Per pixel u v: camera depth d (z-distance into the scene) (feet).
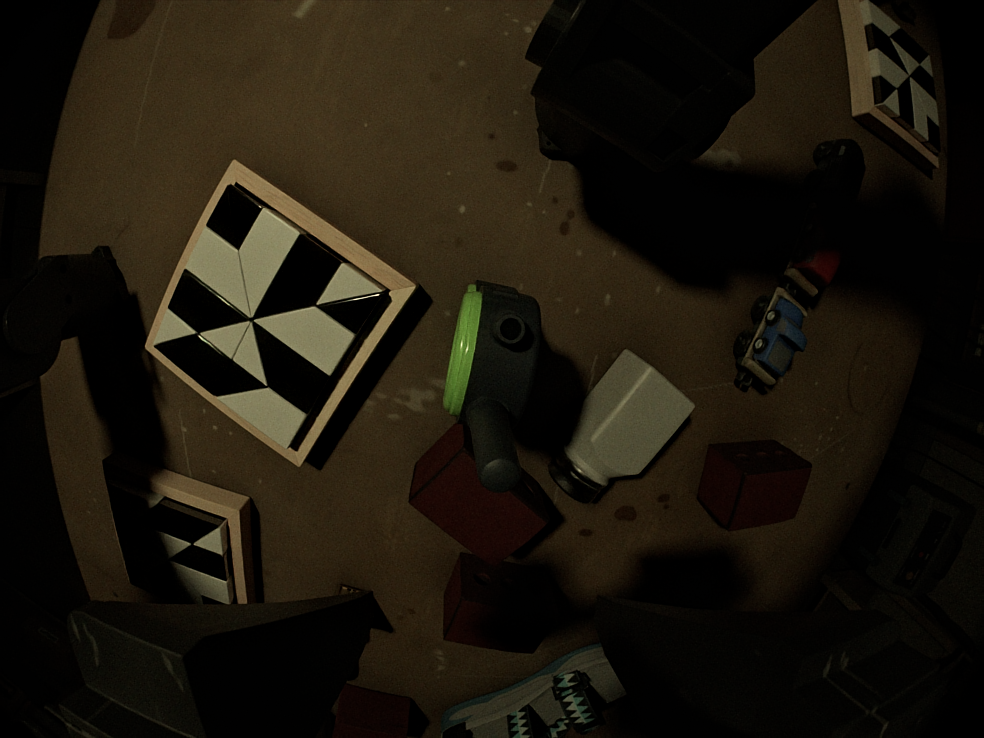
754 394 0.923
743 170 0.776
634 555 1.031
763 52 0.688
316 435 0.820
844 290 0.859
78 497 0.929
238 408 0.764
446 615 0.916
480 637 0.870
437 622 1.064
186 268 0.686
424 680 1.143
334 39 0.672
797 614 0.175
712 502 0.908
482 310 0.489
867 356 0.916
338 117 0.723
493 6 0.668
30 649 4.213
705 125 0.359
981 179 2.149
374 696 1.124
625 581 1.056
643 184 0.784
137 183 0.718
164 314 0.736
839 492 1.042
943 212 0.793
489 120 0.741
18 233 2.877
